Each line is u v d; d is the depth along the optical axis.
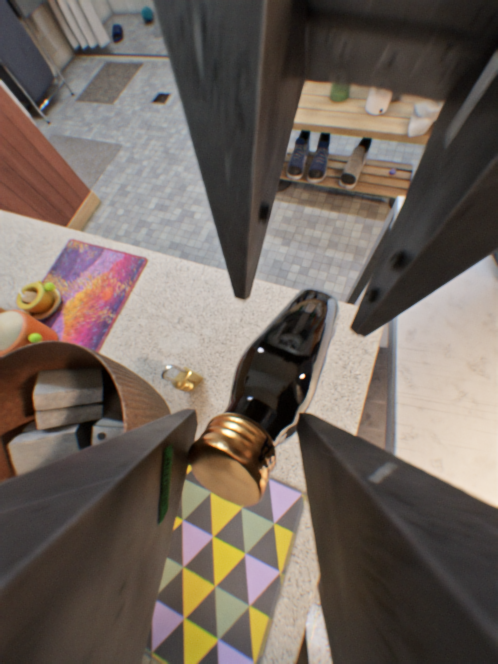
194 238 1.562
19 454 0.259
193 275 0.439
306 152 1.420
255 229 0.088
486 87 0.060
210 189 0.074
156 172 1.806
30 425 0.291
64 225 1.609
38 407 0.257
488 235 0.060
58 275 0.480
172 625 0.284
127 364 0.401
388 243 0.098
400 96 0.091
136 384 0.259
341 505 0.056
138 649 0.054
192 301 0.422
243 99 0.054
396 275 0.080
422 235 0.070
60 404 0.268
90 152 1.978
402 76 0.082
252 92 0.053
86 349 0.235
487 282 0.379
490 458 0.309
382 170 1.359
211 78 0.053
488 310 0.366
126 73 2.288
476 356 0.348
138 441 0.065
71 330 0.435
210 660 0.270
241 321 0.398
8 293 0.485
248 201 0.073
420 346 0.363
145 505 0.056
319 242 1.429
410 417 0.335
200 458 0.088
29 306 0.419
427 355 0.358
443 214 0.062
